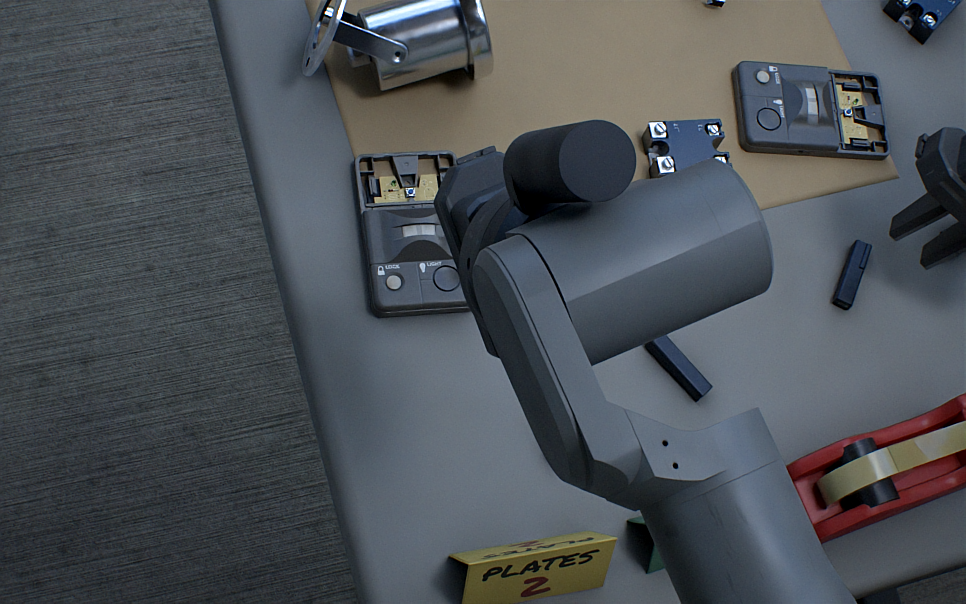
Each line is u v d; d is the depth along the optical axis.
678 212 0.664
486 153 0.866
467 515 1.053
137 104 1.953
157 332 1.840
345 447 1.056
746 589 0.630
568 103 1.197
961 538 1.114
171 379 1.821
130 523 1.745
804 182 1.209
